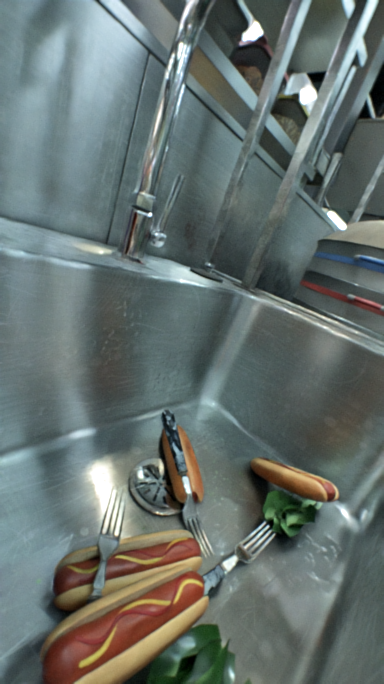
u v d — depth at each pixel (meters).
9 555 0.264
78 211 0.480
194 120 0.546
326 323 0.535
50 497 0.327
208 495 0.404
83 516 0.319
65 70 0.383
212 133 0.587
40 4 0.340
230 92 0.648
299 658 0.266
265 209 0.832
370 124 1.806
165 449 0.437
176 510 0.361
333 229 1.230
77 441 0.413
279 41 0.542
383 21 1.604
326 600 0.323
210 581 0.288
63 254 0.306
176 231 0.645
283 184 0.549
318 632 0.289
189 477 0.386
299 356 0.506
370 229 0.676
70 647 0.171
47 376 0.341
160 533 0.301
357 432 0.450
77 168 0.449
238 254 0.847
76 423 0.413
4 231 0.314
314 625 0.295
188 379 0.571
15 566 0.258
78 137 0.430
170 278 0.408
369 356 0.434
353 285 0.665
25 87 0.365
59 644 0.172
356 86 1.705
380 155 1.778
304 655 0.269
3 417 0.327
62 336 0.329
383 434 0.427
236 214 0.756
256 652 0.259
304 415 0.505
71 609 0.233
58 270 0.290
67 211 0.469
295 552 0.367
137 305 0.385
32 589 0.248
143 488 0.376
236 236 0.800
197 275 0.554
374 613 0.233
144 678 0.221
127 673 0.180
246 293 0.552
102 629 0.187
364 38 1.668
